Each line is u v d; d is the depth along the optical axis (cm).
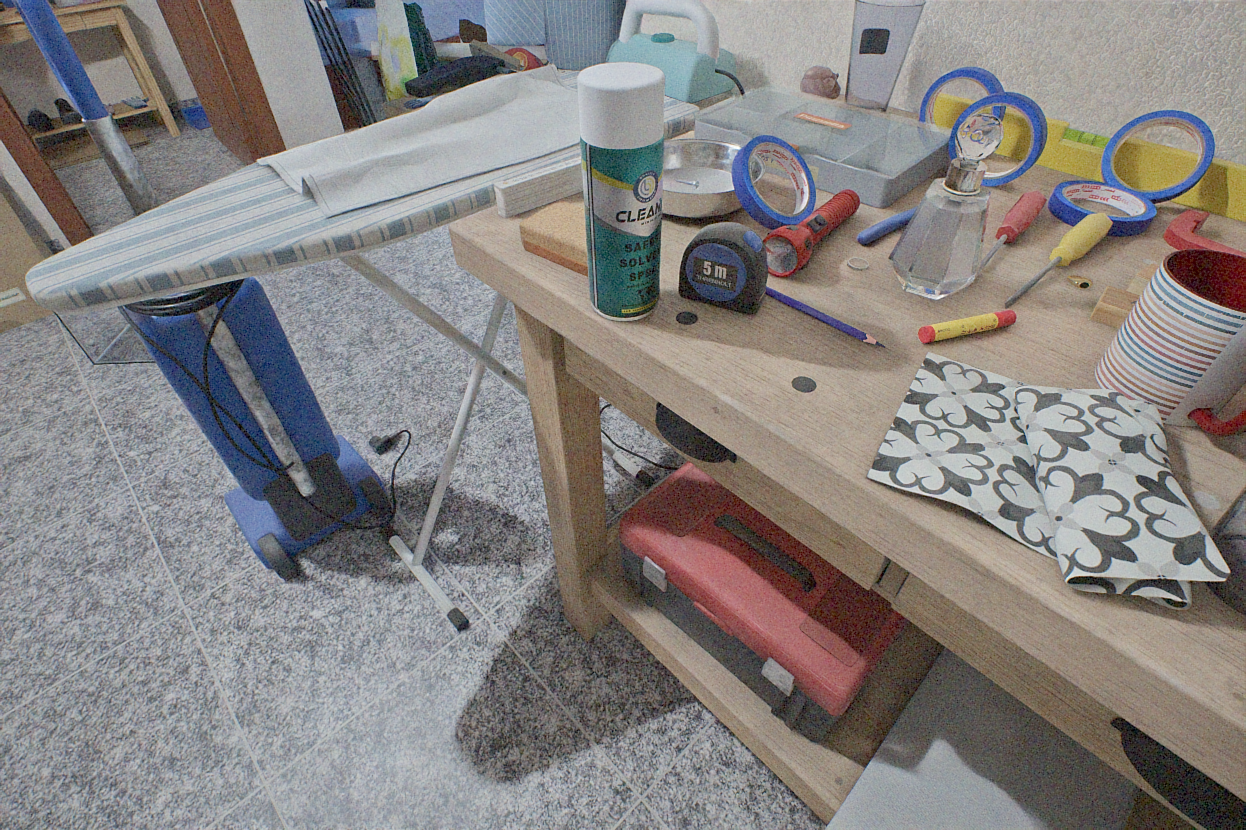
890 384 46.5
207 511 148.7
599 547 106.6
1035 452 39.3
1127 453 37.1
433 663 121.0
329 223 71.4
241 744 110.3
